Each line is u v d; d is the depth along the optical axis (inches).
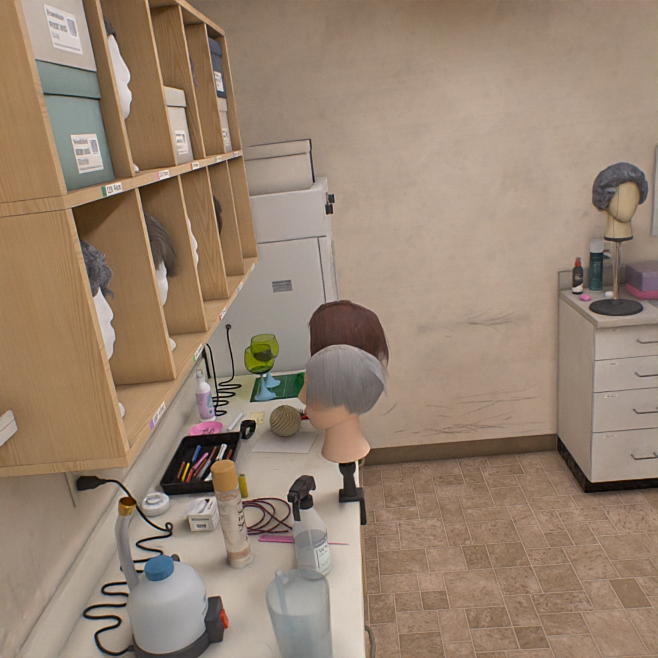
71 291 32.64
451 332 120.79
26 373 34.32
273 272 91.61
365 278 117.92
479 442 128.24
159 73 50.25
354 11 103.01
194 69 70.94
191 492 65.54
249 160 88.75
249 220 87.73
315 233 89.46
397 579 97.89
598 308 102.45
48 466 36.24
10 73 29.20
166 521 61.38
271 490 64.47
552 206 112.13
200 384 80.21
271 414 75.19
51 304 32.93
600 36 102.76
